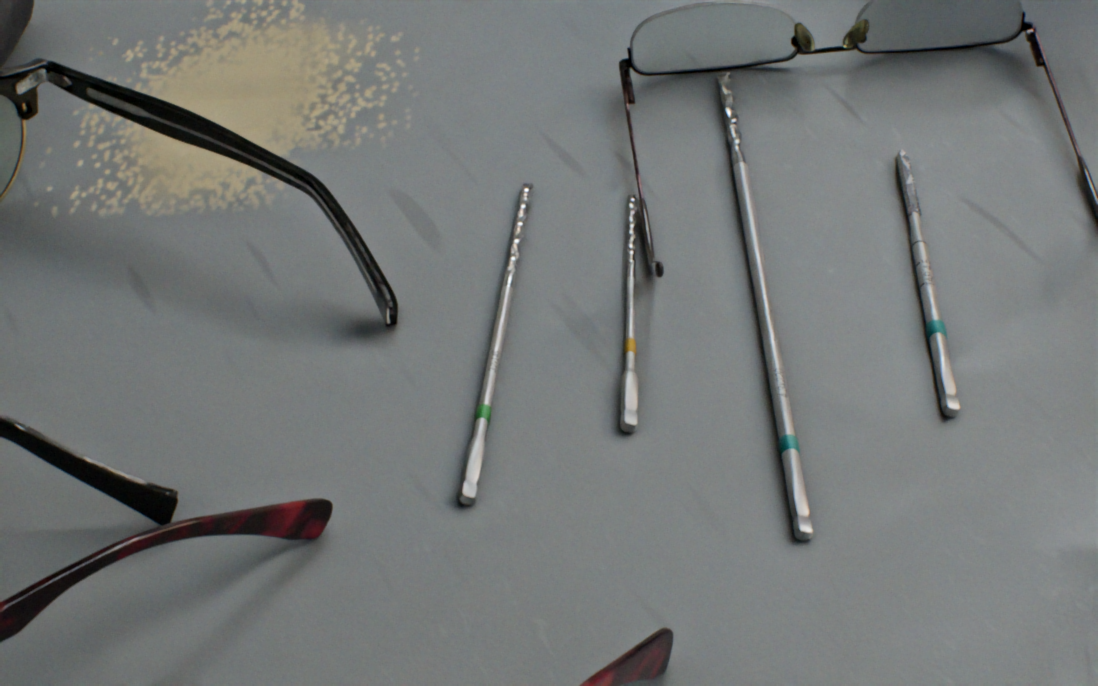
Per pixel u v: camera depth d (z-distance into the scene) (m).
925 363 0.751
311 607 0.691
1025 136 0.835
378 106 0.877
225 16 0.930
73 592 0.702
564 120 0.862
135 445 0.748
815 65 0.877
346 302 0.793
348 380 0.764
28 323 0.797
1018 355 0.750
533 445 0.735
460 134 0.860
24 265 0.821
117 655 0.682
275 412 0.755
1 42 0.896
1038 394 0.736
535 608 0.685
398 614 0.687
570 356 0.765
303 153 0.858
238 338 0.784
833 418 0.735
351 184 0.842
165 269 0.814
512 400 0.751
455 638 0.678
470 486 0.718
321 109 0.877
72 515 0.727
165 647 0.683
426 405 0.753
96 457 0.745
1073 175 0.817
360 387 0.761
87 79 0.832
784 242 0.801
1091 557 0.683
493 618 0.683
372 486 0.727
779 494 0.712
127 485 0.712
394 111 0.873
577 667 0.667
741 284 0.786
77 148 0.871
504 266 0.802
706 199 0.821
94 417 0.760
